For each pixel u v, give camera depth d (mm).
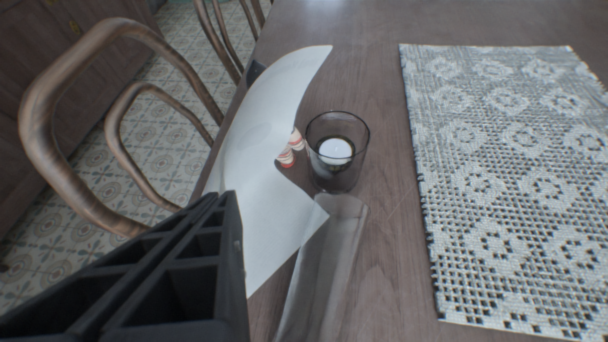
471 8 552
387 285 252
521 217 281
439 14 546
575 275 242
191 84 547
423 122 372
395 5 581
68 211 1206
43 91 282
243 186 308
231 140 211
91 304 51
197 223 68
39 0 1070
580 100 369
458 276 253
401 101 400
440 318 234
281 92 220
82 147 1439
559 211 280
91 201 323
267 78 170
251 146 269
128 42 1530
